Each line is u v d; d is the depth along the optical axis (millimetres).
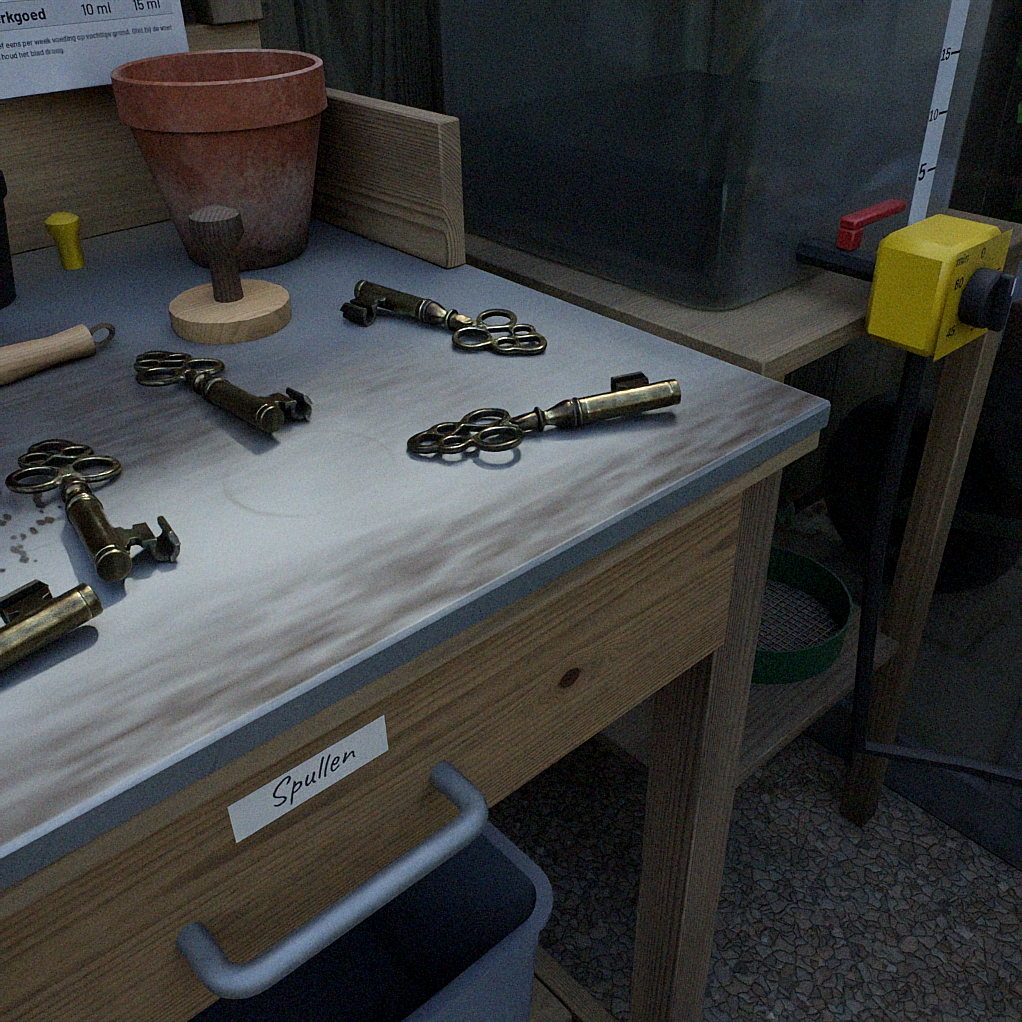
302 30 924
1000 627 1681
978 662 1612
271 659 361
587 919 1227
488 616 405
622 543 450
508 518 437
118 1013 371
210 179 661
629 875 1279
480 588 395
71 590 369
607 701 521
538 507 444
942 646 1654
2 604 374
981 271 689
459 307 647
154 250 756
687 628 548
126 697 346
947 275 675
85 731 332
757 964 1173
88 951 349
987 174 1961
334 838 415
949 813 1327
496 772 477
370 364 575
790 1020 1116
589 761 1443
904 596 1140
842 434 1720
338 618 380
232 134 642
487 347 587
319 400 537
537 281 834
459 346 586
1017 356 1148
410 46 1002
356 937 1020
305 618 381
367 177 739
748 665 640
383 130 702
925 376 2144
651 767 698
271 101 640
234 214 594
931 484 1060
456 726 441
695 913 752
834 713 1418
